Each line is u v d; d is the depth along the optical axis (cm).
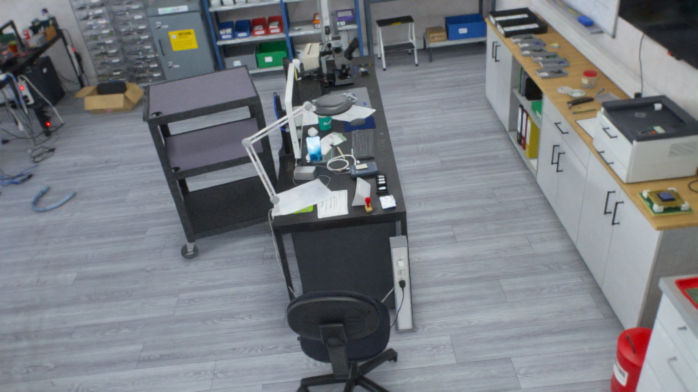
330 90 413.0
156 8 582.3
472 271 347.2
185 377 303.4
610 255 296.7
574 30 401.9
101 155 529.5
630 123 271.7
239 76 369.7
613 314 307.6
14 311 361.9
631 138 260.7
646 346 248.9
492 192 413.5
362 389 285.1
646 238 256.4
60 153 542.2
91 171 505.7
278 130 533.1
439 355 297.4
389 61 646.9
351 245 297.8
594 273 320.7
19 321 353.6
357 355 244.7
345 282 312.1
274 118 555.5
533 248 358.5
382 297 319.7
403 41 665.9
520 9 485.0
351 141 345.9
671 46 277.4
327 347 228.0
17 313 360.0
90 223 436.5
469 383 281.3
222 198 409.7
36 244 420.9
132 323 341.5
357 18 604.0
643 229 258.2
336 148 340.7
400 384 285.1
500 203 401.4
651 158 261.8
